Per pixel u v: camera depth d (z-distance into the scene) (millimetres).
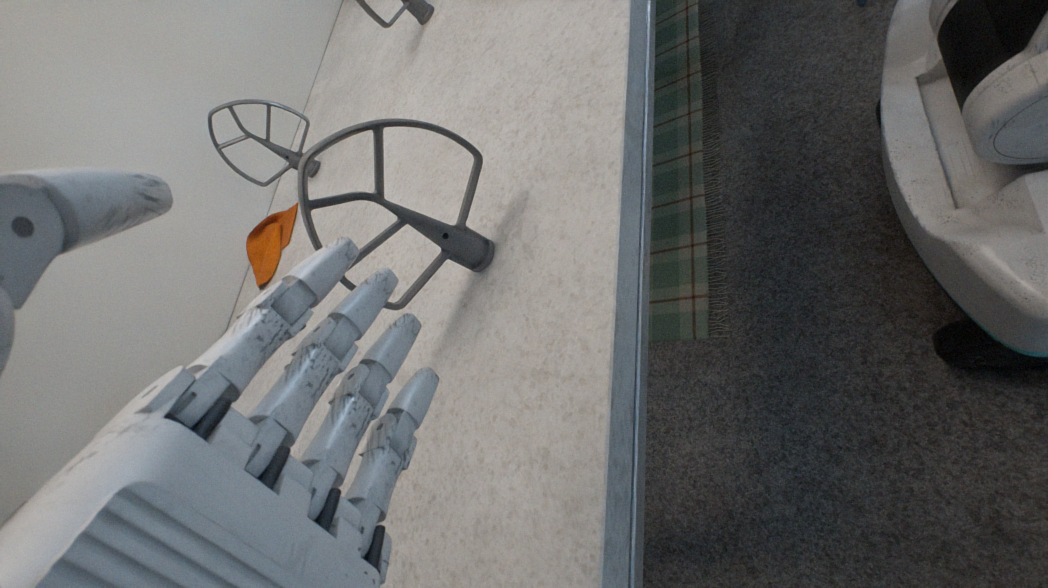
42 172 69
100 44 676
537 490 270
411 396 171
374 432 160
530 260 341
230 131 799
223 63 805
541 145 379
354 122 695
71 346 610
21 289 61
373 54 747
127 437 86
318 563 104
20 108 603
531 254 342
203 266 741
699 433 966
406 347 176
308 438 463
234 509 92
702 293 1061
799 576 783
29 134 606
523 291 335
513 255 355
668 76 1358
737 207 1083
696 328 1042
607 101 346
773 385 907
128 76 697
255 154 827
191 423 102
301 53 922
